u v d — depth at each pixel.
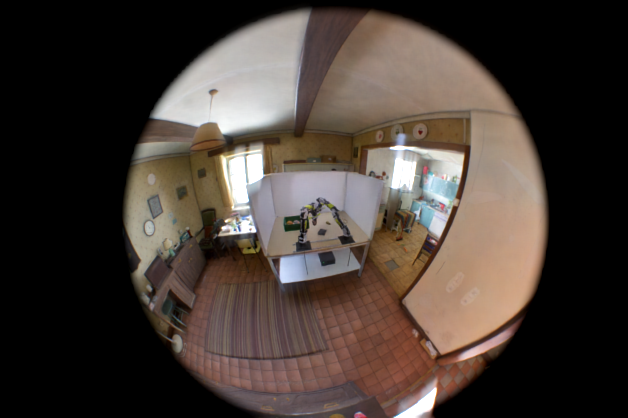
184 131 0.372
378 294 1.684
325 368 0.673
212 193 1.874
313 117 1.425
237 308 1.145
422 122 0.864
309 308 1.442
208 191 1.805
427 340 0.778
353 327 1.204
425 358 0.561
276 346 0.836
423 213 3.689
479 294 0.413
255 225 1.037
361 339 1.036
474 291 0.474
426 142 0.913
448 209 2.923
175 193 0.960
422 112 0.761
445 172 2.943
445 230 0.894
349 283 1.908
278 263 2.194
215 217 2.036
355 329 1.175
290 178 1.924
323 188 2.197
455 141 0.606
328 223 1.947
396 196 3.166
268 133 1.841
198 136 0.332
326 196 2.288
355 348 0.924
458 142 0.580
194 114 0.325
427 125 0.823
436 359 0.464
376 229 3.508
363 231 1.840
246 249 1.819
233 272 1.740
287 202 2.097
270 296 1.511
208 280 1.351
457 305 0.604
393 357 0.729
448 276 0.796
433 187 3.316
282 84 0.529
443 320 0.699
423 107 0.660
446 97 0.352
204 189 1.734
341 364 0.728
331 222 2.060
